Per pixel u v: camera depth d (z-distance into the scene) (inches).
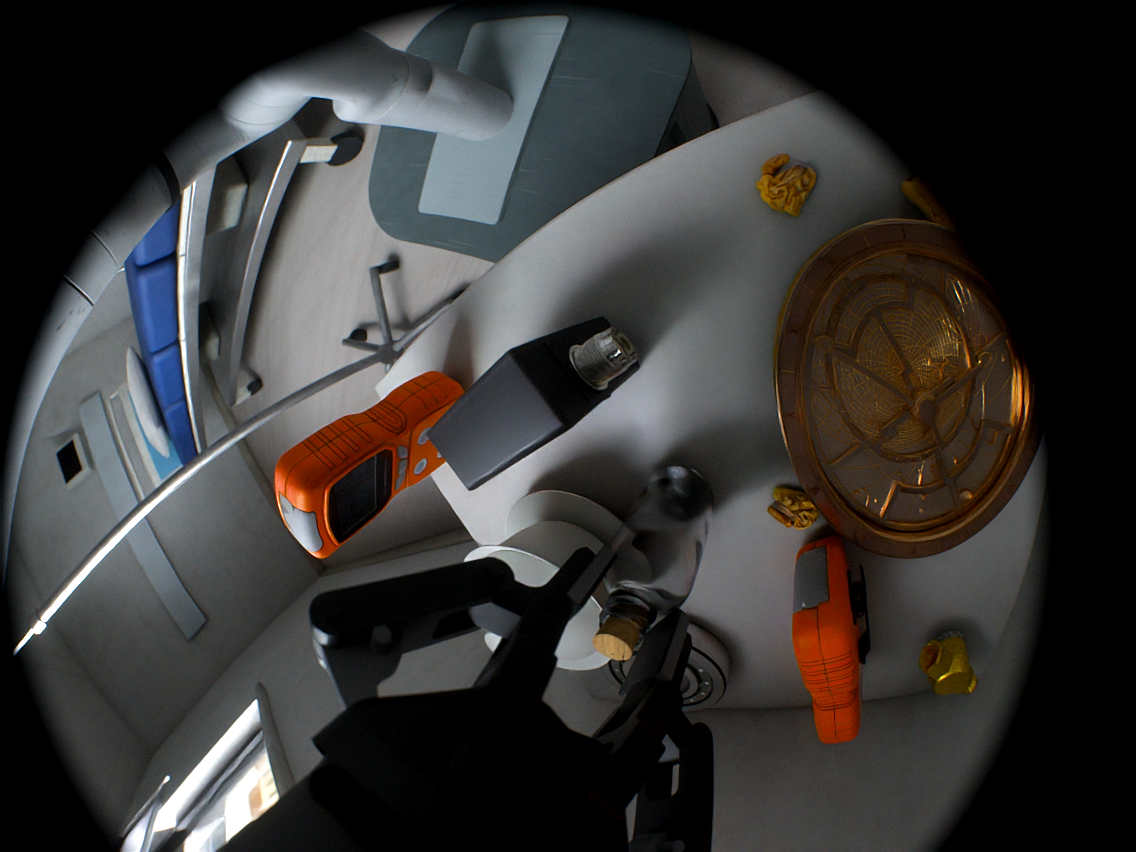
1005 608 2.68
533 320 6.76
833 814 4.89
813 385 4.16
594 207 4.59
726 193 3.29
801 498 5.60
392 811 2.07
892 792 3.95
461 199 13.50
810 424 4.55
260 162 16.44
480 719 2.77
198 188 10.19
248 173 17.90
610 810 2.49
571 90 7.21
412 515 59.20
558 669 18.36
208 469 87.63
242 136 3.57
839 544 5.18
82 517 47.97
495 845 2.01
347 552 90.35
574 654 7.90
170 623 70.35
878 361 3.19
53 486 38.12
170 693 63.86
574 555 5.34
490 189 12.55
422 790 2.13
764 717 9.50
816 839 4.63
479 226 14.67
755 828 6.27
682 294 4.97
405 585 3.59
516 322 6.98
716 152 2.81
